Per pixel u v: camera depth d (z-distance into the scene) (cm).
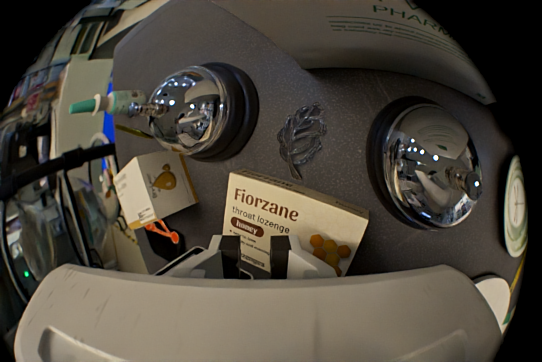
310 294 6.4
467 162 5.9
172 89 12.5
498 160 6.6
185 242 27.0
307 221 15.9
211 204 22.7
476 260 10.8
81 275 6.7
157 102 12.7
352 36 6.6
